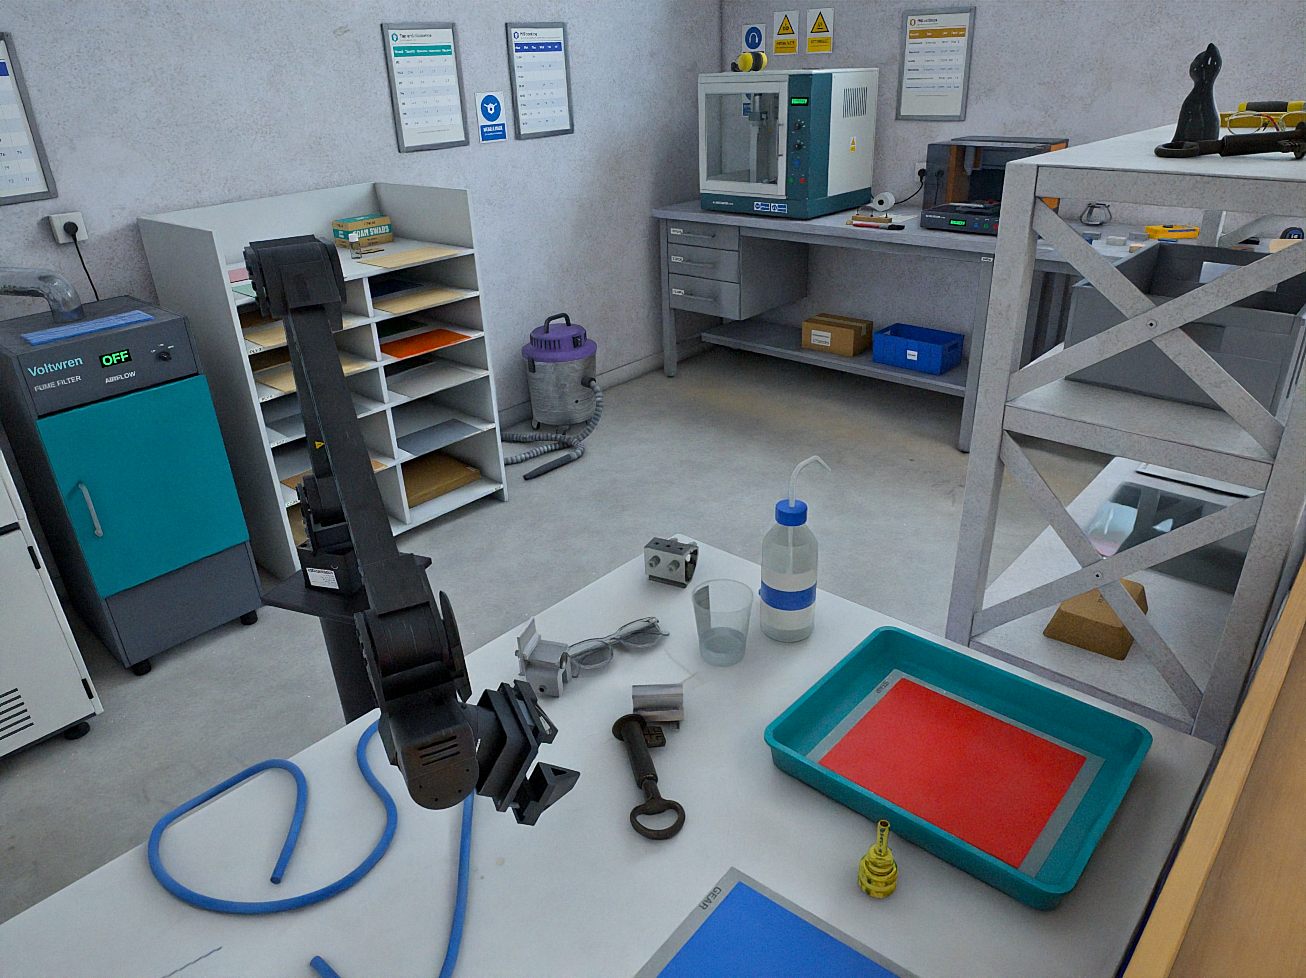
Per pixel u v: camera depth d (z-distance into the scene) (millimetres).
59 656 2170
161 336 2314
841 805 846
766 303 4458
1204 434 923
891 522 3219
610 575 1248
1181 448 912
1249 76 3133
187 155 2855
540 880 781
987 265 3386
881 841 732
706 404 4399
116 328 2266
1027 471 1046
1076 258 922
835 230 3749
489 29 3558
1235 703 963
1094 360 943
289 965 710
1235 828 794
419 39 3340
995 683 961
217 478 2519
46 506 2442
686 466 3736
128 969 709
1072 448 3749
